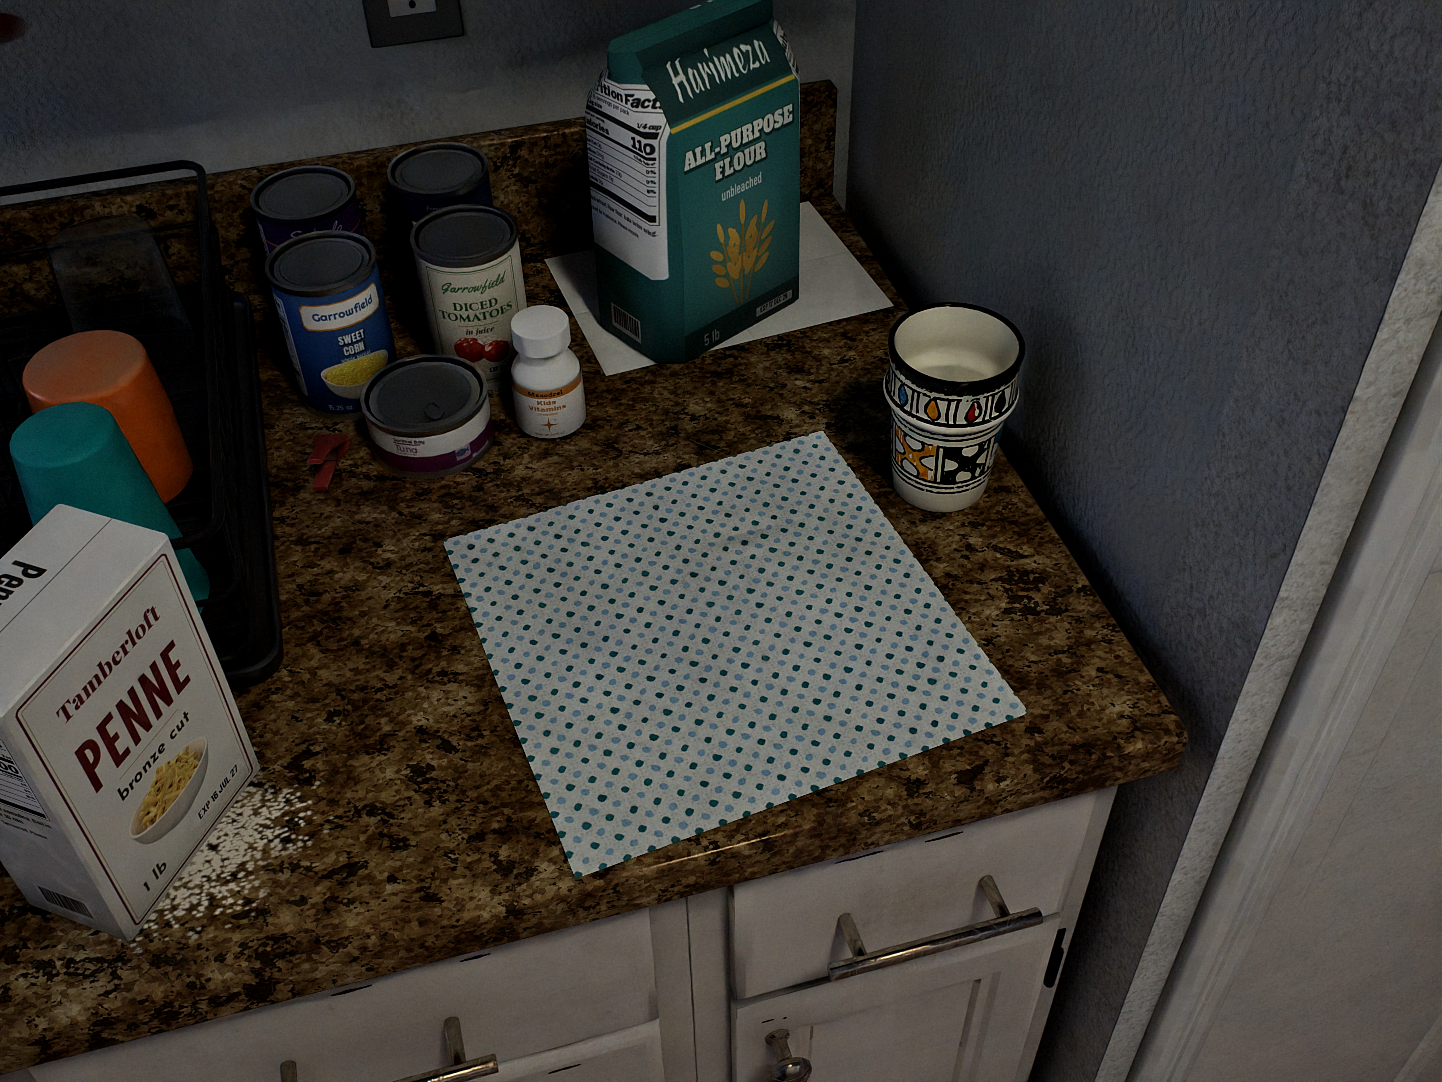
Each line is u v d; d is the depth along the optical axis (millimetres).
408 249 1086
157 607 683
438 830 776
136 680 681
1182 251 754
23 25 983
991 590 897
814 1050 1035
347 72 1068
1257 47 657
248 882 755
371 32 1048
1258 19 652
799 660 856
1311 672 772
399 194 1051
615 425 1020
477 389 989
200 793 755
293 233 1025
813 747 810
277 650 852
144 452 896
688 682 846
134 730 688
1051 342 927
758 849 770
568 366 980
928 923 935
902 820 791
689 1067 1022
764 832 771
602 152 986
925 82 1041
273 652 849
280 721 832
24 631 635
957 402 868
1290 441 695
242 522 913
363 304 977
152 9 999
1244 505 746
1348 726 827
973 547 925
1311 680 776
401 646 872
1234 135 688
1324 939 1139
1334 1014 1261
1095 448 898
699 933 899
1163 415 808
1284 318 679
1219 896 928
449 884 752
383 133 1108
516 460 994
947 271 1074
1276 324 686
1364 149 601
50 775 639
